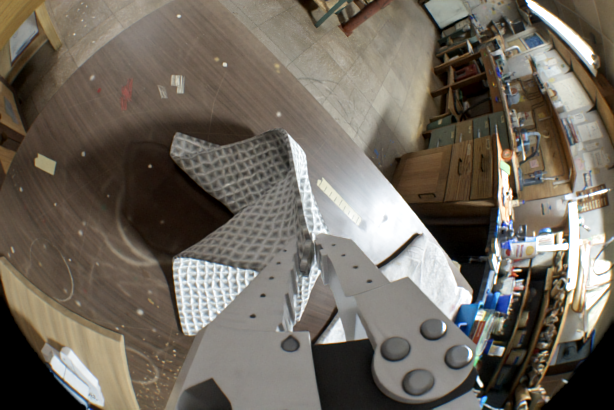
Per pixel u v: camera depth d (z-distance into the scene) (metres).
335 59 1.414
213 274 0.154
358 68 1.541
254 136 0.205
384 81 1.716
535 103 1.459
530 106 1.509
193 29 0.187
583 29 0.657
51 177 0.081
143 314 0.105
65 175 0.093
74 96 0.105
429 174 1.171
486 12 2.863
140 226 0.131
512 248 0.710
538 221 0.916
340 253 0.081
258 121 0.215
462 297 0.458
